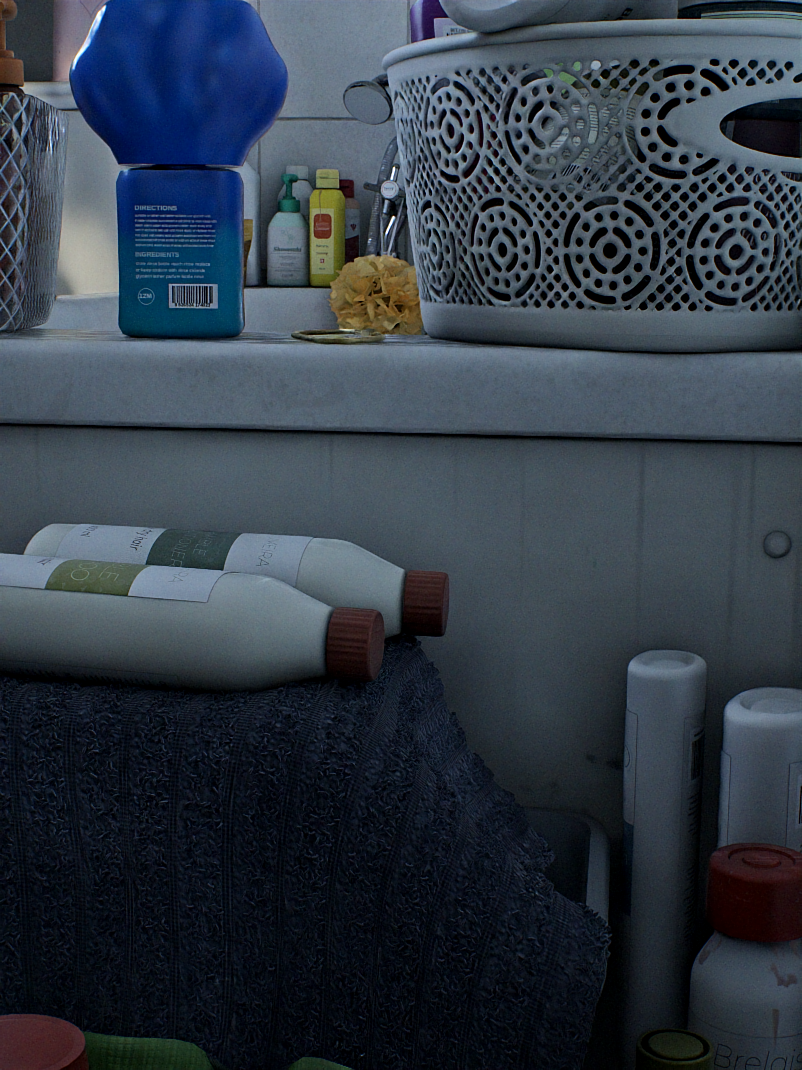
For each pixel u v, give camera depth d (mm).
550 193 797
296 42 2274
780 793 750
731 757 759
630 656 835
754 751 750
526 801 854
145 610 661
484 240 832
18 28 2320
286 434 840
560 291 809
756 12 794
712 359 799
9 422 851
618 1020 812
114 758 652
